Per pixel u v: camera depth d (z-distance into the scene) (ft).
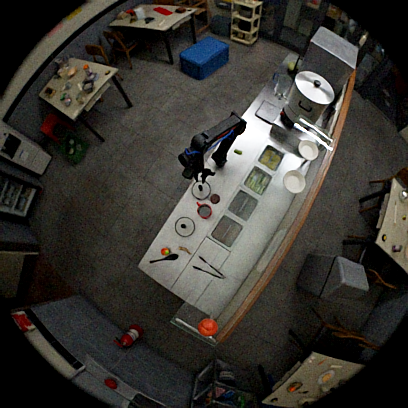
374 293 6.122
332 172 7.232
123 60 8.898
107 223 7.240
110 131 7.982
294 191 2.854
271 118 4.600
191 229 4.159
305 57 3.782
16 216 6.204
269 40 8.765
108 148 7.826
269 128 4.627
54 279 6.860
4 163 5.273
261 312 6.409
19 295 6.009
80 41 6.121
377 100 7.905
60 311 4.737
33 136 7.106
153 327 6.436
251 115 4.710
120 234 7.144
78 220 7.314
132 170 7.579
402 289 4.784
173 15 6.394
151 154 7.662
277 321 6.297
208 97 8.047
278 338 6.142
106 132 7.987
